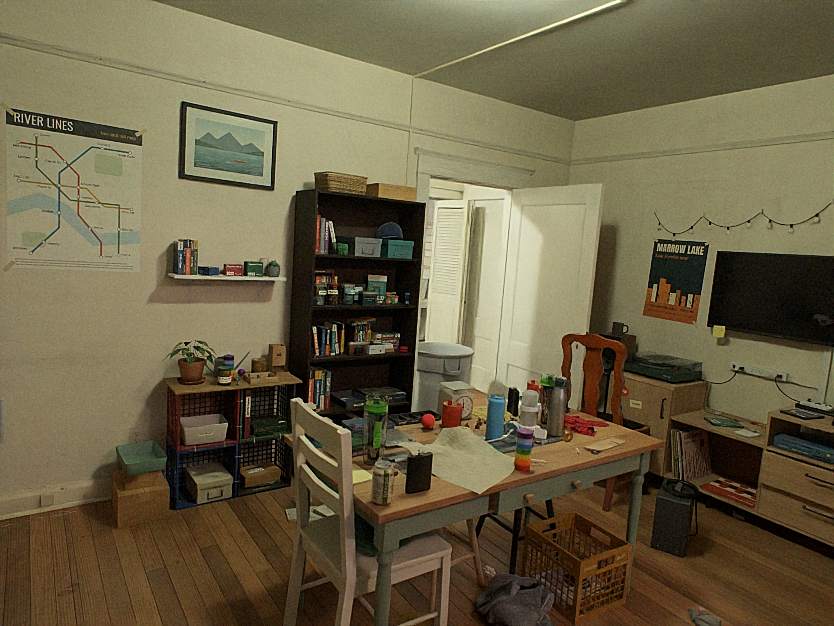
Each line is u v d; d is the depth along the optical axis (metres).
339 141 3.657
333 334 3.560
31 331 2.844
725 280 3.785
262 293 3.500
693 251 4.049
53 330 2.897
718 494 3.469
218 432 3.152
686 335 4.101
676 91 3.868
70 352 2.953
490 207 5.809
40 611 2.217
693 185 4.048
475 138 4.299
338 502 1.789
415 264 3.785
